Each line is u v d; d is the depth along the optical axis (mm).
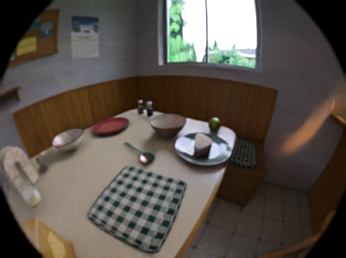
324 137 598
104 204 235
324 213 402
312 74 519
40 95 605
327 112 526
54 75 661
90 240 155
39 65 512
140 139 505
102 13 751
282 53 610
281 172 970
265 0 441
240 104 977
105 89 1136
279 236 555
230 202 961
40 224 84
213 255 569
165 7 955
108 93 1182
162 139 505
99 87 1070
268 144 972
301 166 817
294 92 678
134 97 1513
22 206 146
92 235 166
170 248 165
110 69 1121
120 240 169
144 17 1043
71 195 241
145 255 150
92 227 182
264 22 564
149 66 1316
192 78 1100
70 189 257
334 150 538
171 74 1224
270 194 952
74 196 241
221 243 643
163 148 450
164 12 988
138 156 408
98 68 1002
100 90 1090
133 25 1114
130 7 951
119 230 186
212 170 348
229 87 969
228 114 1074
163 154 419
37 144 644
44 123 680
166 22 1049
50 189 237
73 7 490
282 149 902
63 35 573
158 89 1367
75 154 399
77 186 272
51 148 420
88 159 380
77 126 972
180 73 1169
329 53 325
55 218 169
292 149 840
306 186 815
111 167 355
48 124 715
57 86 717
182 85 1198
